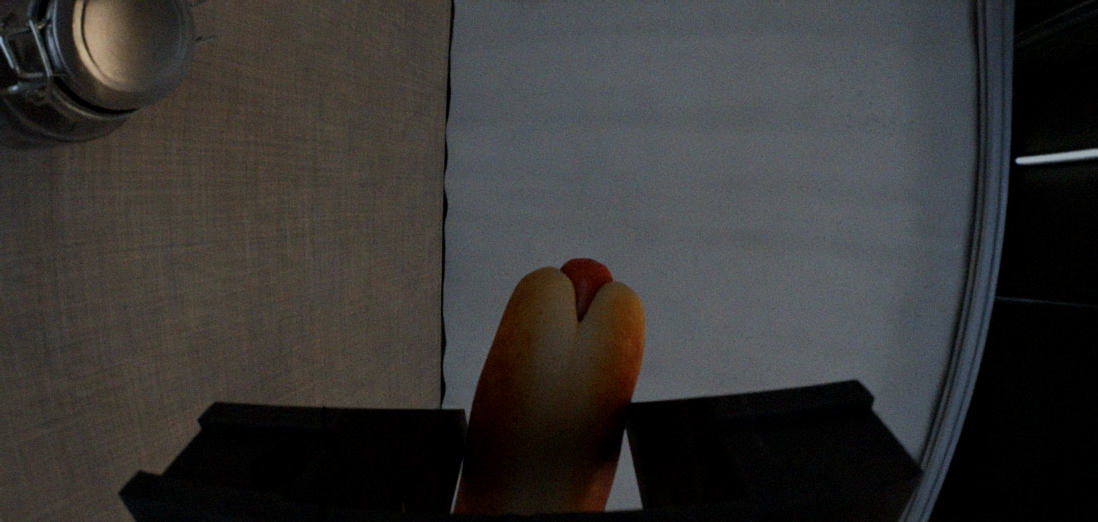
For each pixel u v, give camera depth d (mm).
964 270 457
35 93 126
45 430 214
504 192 667
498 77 654
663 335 612
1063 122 1395
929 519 1447
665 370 622
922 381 491
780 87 524
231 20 331
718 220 576
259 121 376
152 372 297
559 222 651
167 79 157
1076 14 1199
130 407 278
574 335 125
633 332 128
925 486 462
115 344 269
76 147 231
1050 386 1368
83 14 118
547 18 619
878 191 494
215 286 351
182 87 302
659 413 94
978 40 414
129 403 278
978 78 420
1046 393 1382
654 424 100
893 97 473
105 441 256
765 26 518
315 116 439
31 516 202
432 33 620
